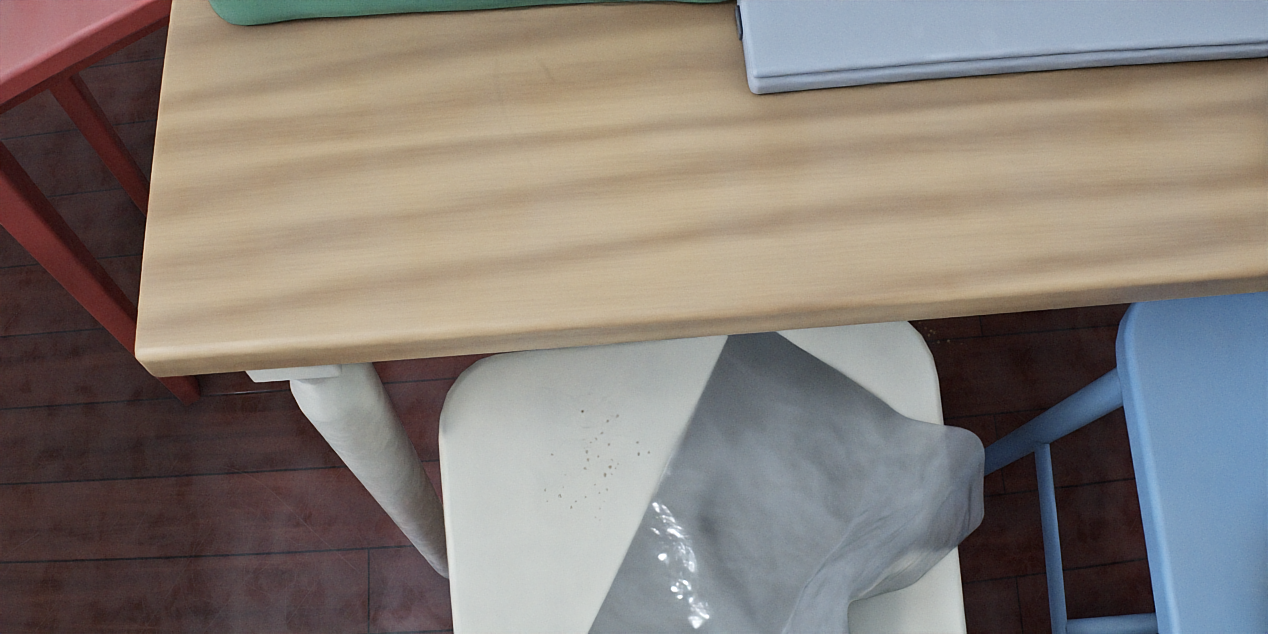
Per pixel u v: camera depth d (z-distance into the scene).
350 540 1.255
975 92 0.576
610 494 0.815
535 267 0.543
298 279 0.541
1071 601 1.236
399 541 1.255
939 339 1.335
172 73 0.578
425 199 0.554
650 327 0.543
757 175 0.560
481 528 0.807
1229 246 0.550
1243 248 0.550
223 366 0.544
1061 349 1.332
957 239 0.550
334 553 1.250
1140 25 0.565
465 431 0.829
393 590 1.238
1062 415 1.039
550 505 0.812
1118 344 0.873
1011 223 0.553
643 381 0.842
